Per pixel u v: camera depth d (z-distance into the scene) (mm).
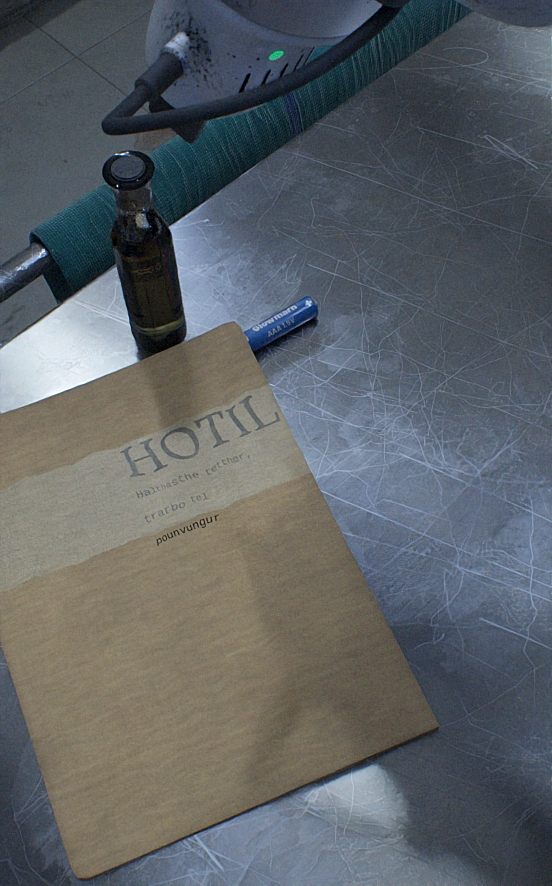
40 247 622
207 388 548
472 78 662
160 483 527
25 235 1781
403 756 463
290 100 679
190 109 328
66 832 448
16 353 571
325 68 324
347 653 482
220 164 663
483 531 514
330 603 494
